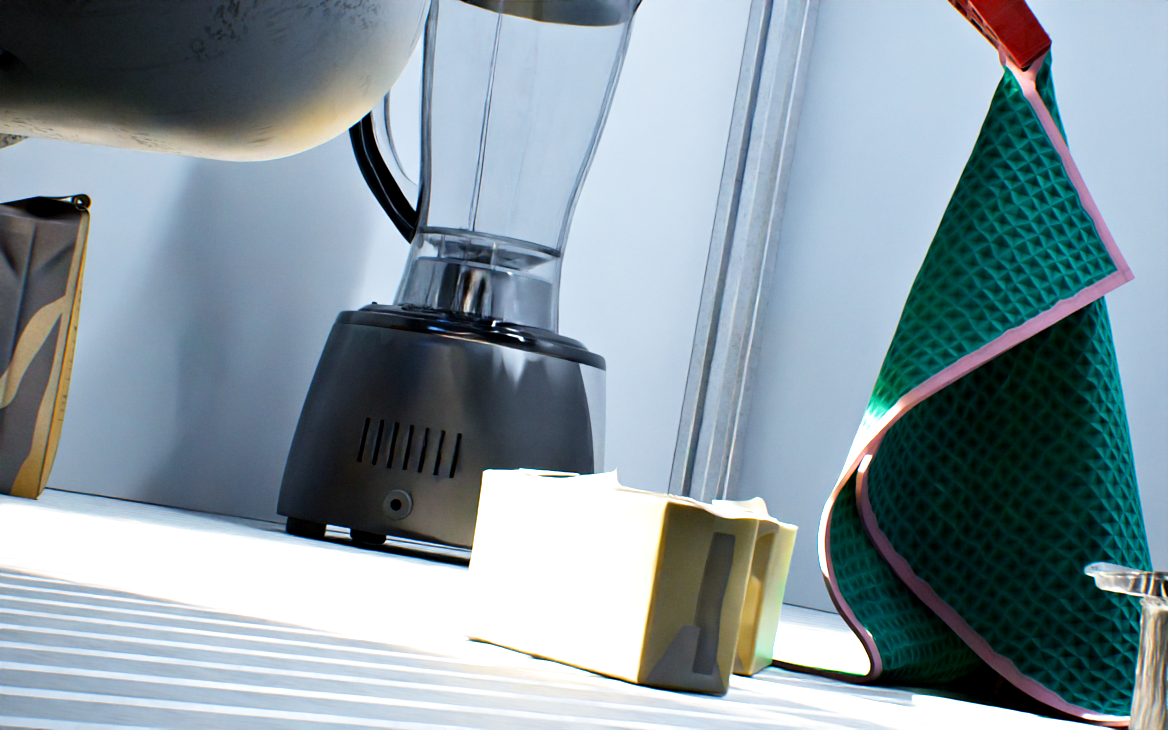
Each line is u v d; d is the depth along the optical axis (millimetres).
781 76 2087
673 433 2090
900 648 996
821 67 2099
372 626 817
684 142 2074
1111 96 1881
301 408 1838
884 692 953
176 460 1770
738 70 2109
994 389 1030
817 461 2031
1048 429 1014
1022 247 1008
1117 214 1859
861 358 2015
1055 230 1016
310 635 725
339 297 1854
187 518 1586
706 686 761
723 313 2077
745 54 2108
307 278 1833
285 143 676
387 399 1596
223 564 1062
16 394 1439
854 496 1010
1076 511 1003
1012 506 1015
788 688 883
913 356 992
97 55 650
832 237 2059
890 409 982
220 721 460
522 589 814
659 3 2044
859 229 2039
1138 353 1826
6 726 400
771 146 2085
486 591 833
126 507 1595
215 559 1098
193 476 1781
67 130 688
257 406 1812
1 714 414
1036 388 1020
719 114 2098
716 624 759
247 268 1798
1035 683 988
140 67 649
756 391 2092
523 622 810
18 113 685
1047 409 1016
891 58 2044
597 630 772
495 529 835
